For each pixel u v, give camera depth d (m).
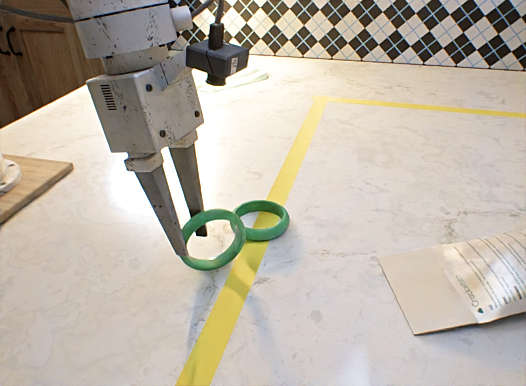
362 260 0.479
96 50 0.329
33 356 0.375
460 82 1.005
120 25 0.319
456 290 0.424
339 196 0.591
